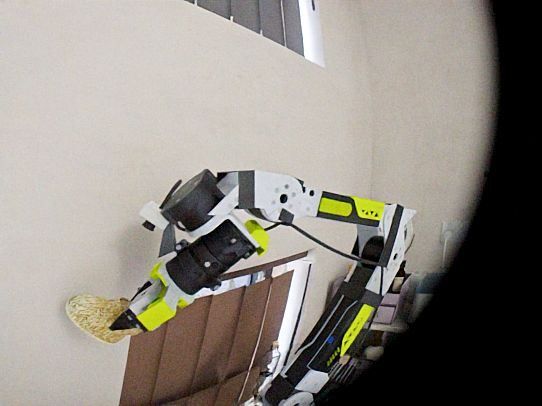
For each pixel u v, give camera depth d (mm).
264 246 332
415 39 905
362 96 1013
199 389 551
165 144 559
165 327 557
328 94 865
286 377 313
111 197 497
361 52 1077
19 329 386
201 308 601
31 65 477
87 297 382
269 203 337
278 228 667
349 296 327
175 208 348
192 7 646
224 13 775
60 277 434
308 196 343
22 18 483
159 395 503
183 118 586
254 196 338
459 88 707
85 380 405
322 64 890
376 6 1084
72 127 489
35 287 414
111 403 410
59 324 415
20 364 369
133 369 498
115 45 548
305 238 717
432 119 797
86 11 535
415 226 749
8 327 380
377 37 1071
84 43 523
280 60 761
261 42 734
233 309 641
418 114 857
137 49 566
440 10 801
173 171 557
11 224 421
